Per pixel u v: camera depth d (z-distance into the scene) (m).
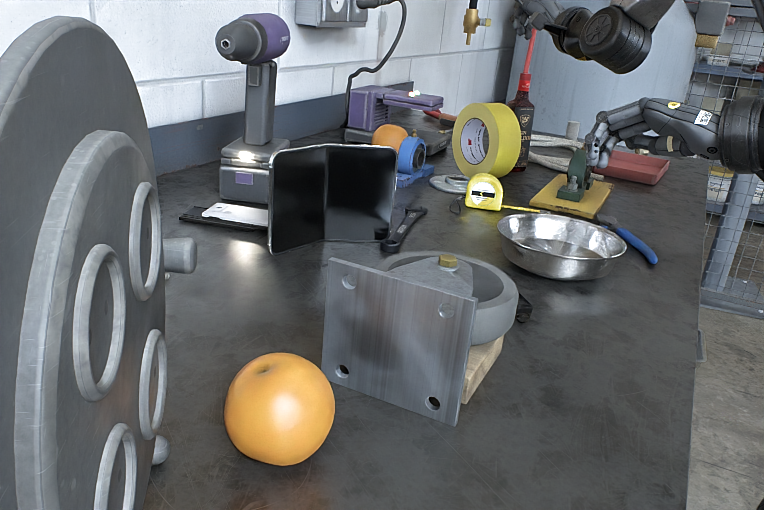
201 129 1.027
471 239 0.837
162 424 0.438
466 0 1.960
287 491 0.391
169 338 0.542
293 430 0.381
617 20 0.812
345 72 1.409
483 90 2.335
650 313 0.676
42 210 0.171
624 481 0.427
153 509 0.368
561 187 1.038
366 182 0.761
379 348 0.473
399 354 0.467
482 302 0.511
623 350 0.596
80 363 0.175
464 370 0.448
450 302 0.435
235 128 1.103
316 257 0.734
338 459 0.422
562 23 0.901
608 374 0.553
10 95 0.150
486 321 0.503
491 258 0.781
